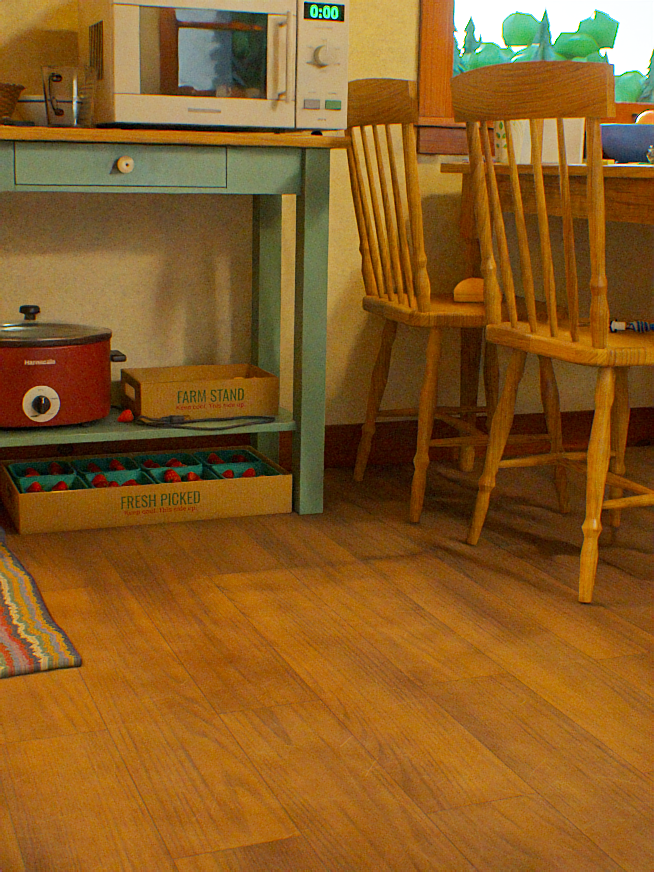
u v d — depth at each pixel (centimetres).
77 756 158.9
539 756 161.8
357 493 290.9
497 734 167.9
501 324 240.7
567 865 136.3
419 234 254.3
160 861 135.4
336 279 305.9
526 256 225.5
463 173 290.3
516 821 145.4
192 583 225.8
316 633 203.0
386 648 197.3
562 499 276.2
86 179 242.4
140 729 167.0
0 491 285.4
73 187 241.9
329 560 240.8
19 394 250.7
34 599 211.9
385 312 273.9
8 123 236.0
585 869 135.6
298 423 268.9
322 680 184.4
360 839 140.8
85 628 202.8
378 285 283.1
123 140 238.4
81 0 261.9
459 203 313.6
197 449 294.6
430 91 302.7
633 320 252.4
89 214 281.0
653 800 150.9
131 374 283.0
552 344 220.3
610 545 254.5
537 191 216.0
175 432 260.6
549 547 252.2
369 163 270.3
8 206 274.2
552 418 273.5
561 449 274.9
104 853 136.7
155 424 260.8
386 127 254.0
